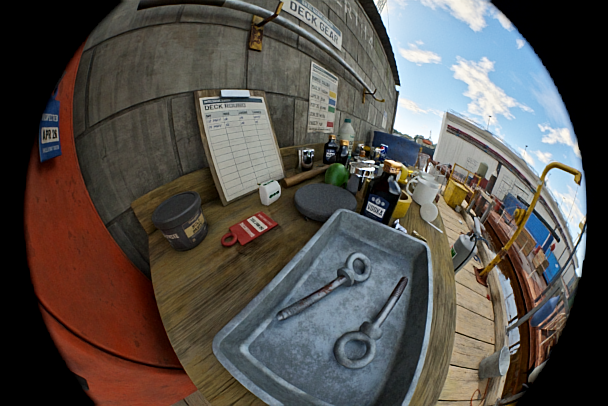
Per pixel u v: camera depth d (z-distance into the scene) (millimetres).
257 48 215
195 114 228
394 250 213
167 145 207
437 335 91
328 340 113
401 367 65
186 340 85
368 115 1147
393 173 196
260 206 318
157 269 147
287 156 498
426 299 108
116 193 126
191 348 80
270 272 185
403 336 101
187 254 187
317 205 286
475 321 440
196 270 168
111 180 105
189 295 134
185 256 183
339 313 139
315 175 456
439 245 231
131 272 129
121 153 110
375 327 102
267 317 128
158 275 140
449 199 2345
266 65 282
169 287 132
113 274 71
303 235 250
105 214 104
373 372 76
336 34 341
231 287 158
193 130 246
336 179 382
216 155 275
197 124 246
